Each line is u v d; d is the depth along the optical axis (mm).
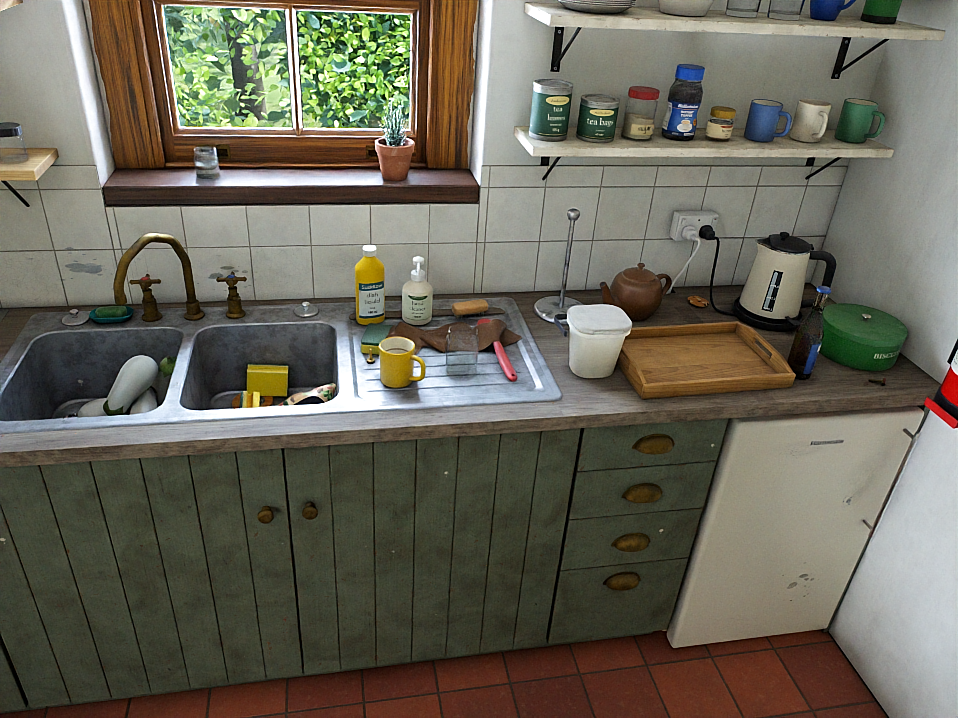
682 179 2006
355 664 1936
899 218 1907
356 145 1961
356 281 1826
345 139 1948
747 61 1881
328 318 1897
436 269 2012
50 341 1770
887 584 2011
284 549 1683
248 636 1809
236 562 1677
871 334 1807
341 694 1992
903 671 1968
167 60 1784
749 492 1839
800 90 1946
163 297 1911
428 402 1604
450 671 2070
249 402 1760
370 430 1518
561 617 1990
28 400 1673
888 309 1959
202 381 1815
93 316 1815
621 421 1629
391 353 1602
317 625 1833
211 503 1578
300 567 1721
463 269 2026
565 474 1722
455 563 1808
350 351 1766
